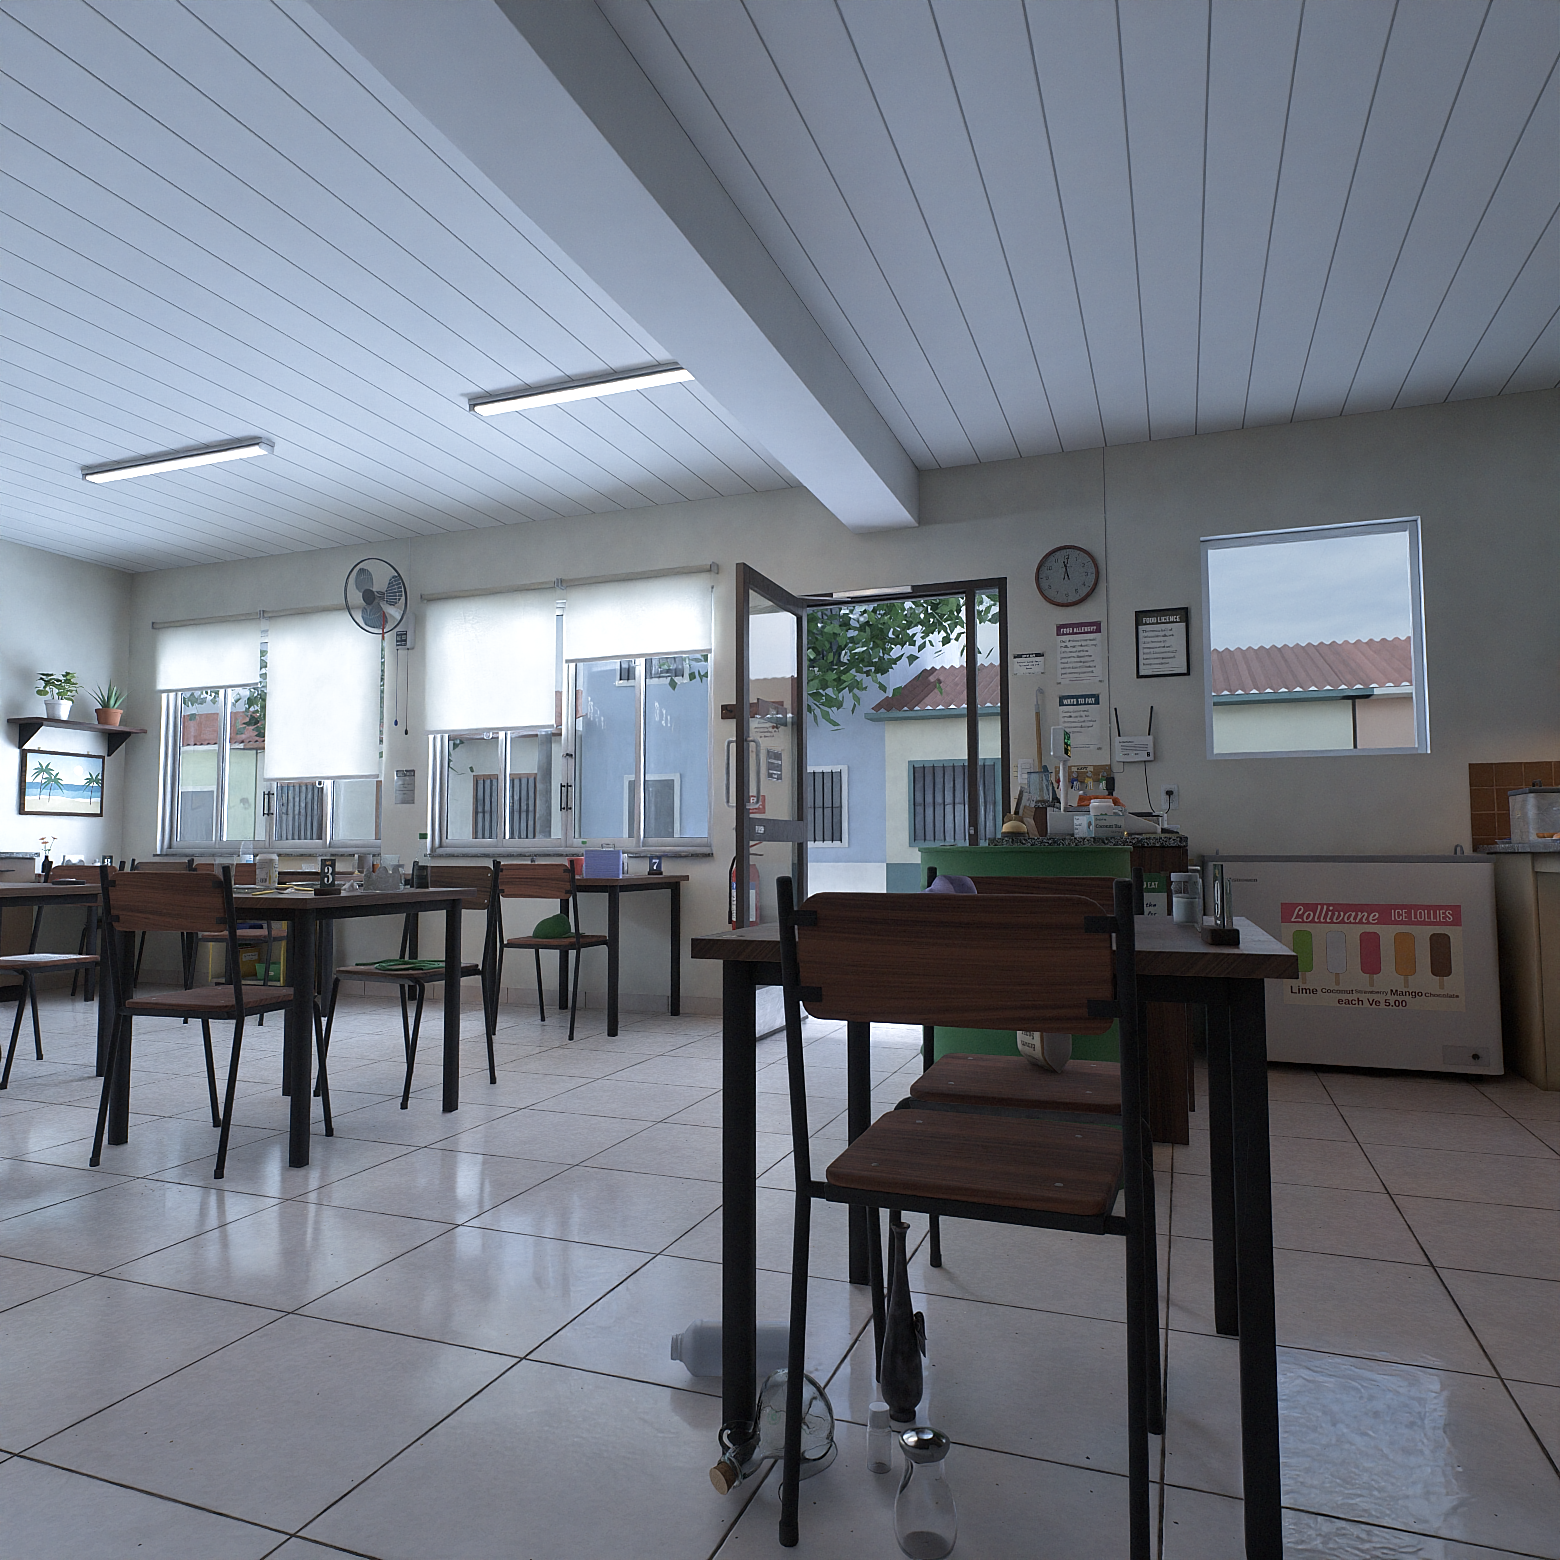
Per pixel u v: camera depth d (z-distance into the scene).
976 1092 1.891
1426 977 4.125
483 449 5.288
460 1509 1.441
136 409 4.803
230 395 4.658
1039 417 4.909
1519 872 4.140
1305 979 4.273
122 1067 3.258
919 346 4.218
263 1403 1.719
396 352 4.260
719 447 5.266
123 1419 1.671
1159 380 4.525
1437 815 4.666
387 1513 1.432
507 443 5.209
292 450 5.296
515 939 5.231
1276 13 2.543
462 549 6.609
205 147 3.020
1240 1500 1.458
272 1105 3.746
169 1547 1.363
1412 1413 1.683
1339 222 3.389
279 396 4.669
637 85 2.700
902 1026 5.419
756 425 4.248
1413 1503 1.450
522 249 3.533
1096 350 4.253
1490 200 3.277
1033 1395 1.740
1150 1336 1.608
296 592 7.067
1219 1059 1.988
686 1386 1.771
